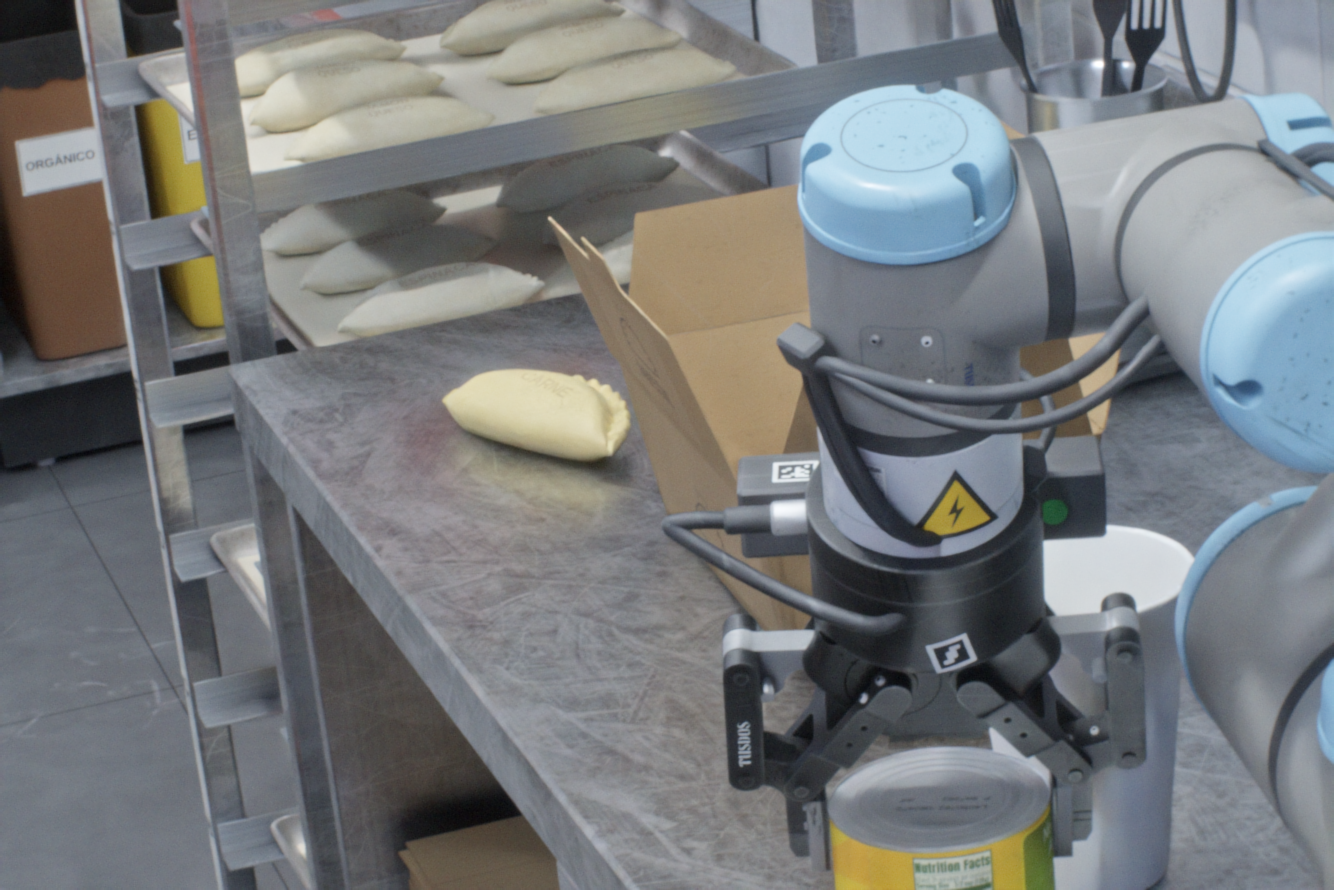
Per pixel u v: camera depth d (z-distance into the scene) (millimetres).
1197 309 962
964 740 1481
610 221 2321
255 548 2510
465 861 2074
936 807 1207
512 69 2273
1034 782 1217
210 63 2030
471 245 2303
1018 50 2018
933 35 2529
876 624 1113
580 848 1454
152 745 3687
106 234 4411
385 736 2104
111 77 2382
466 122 2160
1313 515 1108
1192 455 1749
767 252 1733
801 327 1069
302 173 2096
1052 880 1212
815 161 1046
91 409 4489
